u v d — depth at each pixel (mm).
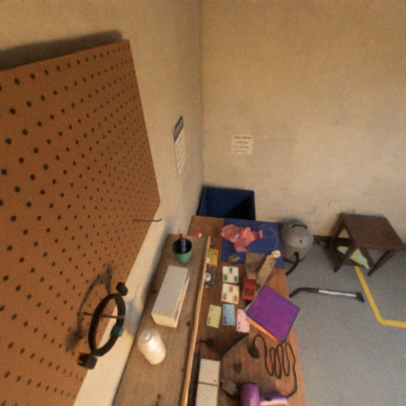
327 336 1908
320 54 1461
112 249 499
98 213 432
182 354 714
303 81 1579
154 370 683
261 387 970
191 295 861
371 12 1294
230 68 1586
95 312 395
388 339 1888
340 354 1808
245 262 1443
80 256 388
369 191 2126
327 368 1738
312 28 1378
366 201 2210
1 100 235
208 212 2570
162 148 887
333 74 1526
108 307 503
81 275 396
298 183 2176
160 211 933
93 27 412
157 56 747
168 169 1000
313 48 1444
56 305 341
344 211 2336
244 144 1972
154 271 920
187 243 983
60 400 368
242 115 1802
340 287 2242
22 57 282
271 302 1239
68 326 373
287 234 2262
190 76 1298
